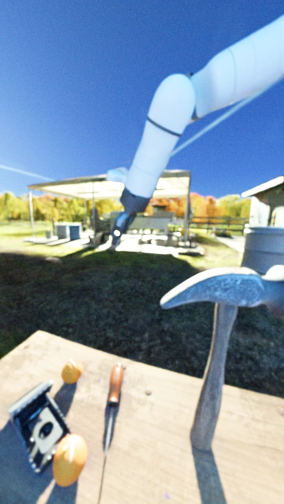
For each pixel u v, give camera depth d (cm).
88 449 19.1
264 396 25.6
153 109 23.2
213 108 24.4
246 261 201.2
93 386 27.6
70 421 22.1
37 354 34.0
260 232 179.5
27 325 118.8
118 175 31.9
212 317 136.8
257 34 17.8
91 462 17.9
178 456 18.6
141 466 17.7
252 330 117.8
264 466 17.4
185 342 107.9
